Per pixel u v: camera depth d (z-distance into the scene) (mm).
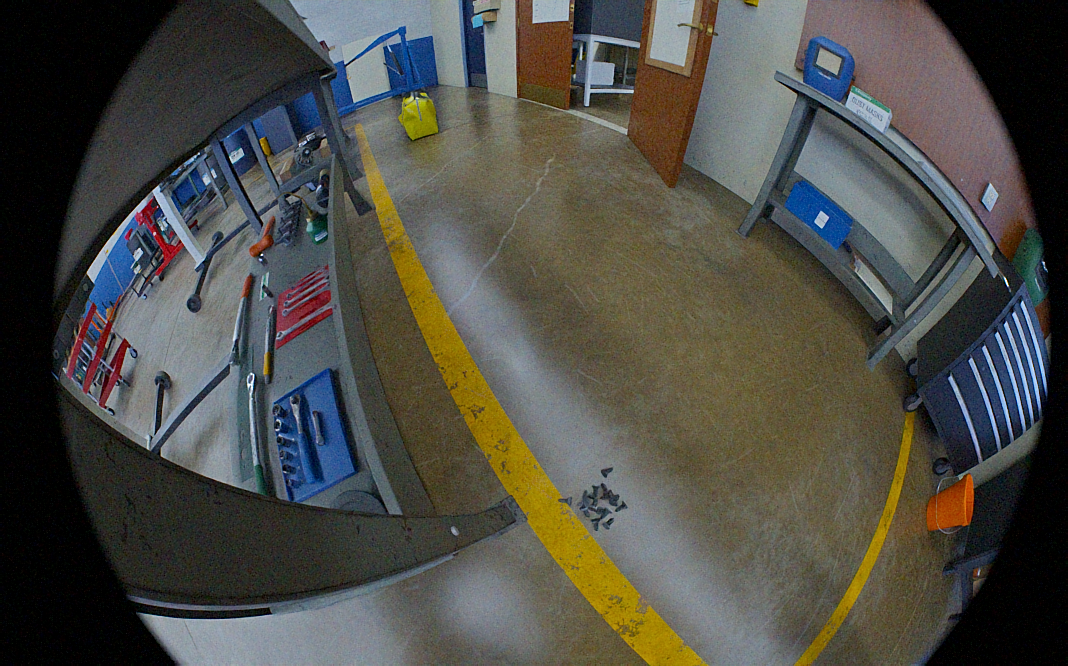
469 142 1798
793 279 1066
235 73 112
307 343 542
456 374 778
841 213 852
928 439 518
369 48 2647
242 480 332
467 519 389
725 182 1527
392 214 1245
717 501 582
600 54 3299
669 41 947
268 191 1773
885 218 701
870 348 849
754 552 486
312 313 580
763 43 720
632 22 1792
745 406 728
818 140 846
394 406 715
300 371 499
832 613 280
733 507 567
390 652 325
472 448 666
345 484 383
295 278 669
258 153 916
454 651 361
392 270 1013
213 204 2165
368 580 102
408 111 1727
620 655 366
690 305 940
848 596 293
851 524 451
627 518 575
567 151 1669
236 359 470
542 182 1393
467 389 754
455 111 2488
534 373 788
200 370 692
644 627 409
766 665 250
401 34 2751
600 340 852
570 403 741
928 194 393
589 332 867
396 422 690
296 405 436
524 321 885
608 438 689
